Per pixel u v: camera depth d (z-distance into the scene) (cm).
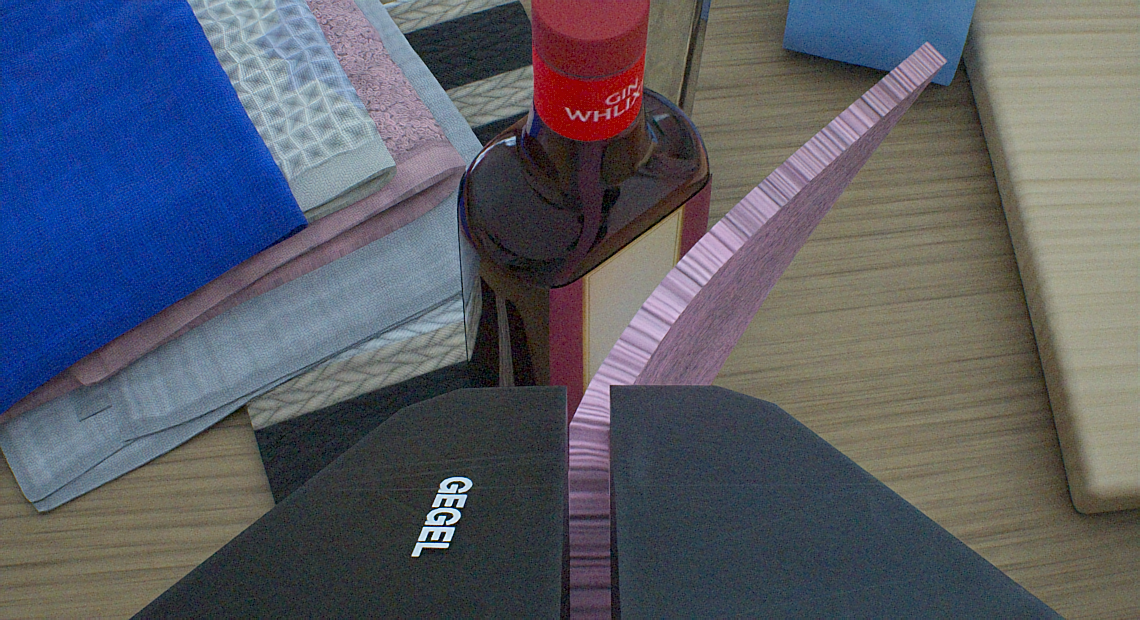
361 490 10.9
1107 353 37.6
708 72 44.5
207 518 37.7
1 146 39.4
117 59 40.5
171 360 39.3
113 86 40.1
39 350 37.7
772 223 16.3
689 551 9.7
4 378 37.6
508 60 44.3
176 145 38.8
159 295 38.0
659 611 8.9
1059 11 43.4
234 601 9.2
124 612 36.4
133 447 38.5
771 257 19.5
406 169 40.0
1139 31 43.0
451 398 12.8
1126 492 35.9
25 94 40.3
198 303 38.9
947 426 38.7
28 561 37.1
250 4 41.6
